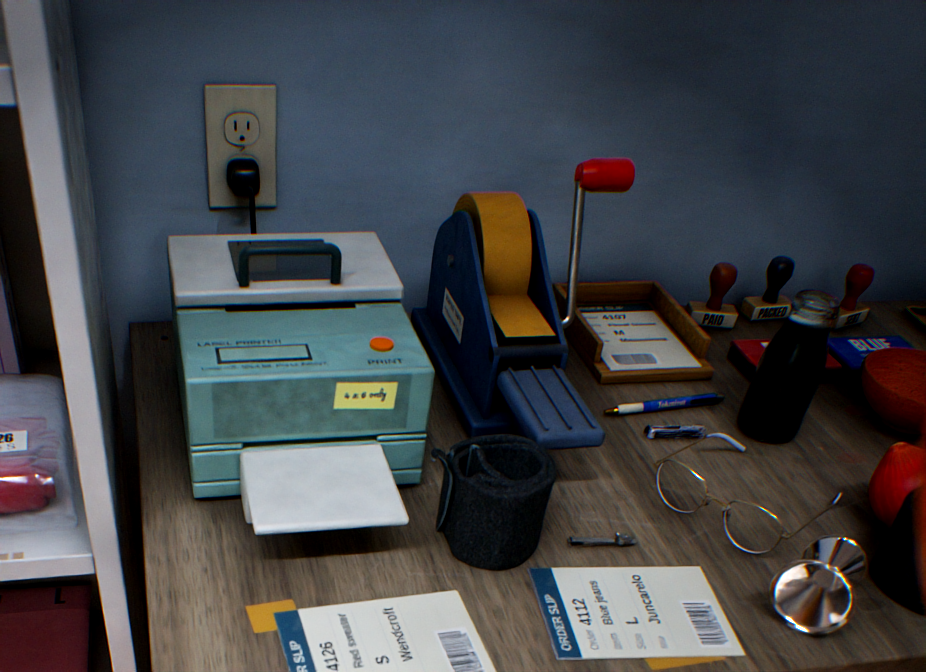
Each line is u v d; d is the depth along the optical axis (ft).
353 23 2.973
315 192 3.319
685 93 3.303
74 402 2.300
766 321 3.744
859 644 2.462
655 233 3.654
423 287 3.642
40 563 2.634
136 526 4.181
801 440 3.145
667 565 2.644
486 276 2.991
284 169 3.247
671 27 3.143
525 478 2.491
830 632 2.488
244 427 2.566
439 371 3.251
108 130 3.062
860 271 3.589
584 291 3.642
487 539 2.510
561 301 3.554
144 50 2.922
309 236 2.983
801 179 3.602
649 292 3.694
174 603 2.428
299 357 2.541
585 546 2.683
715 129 3.410
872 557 2.671
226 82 3.026
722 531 2.768
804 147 3.515
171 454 2.885
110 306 3.472
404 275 3.594
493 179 3.398
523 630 2.428
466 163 3.342
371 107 3.157
